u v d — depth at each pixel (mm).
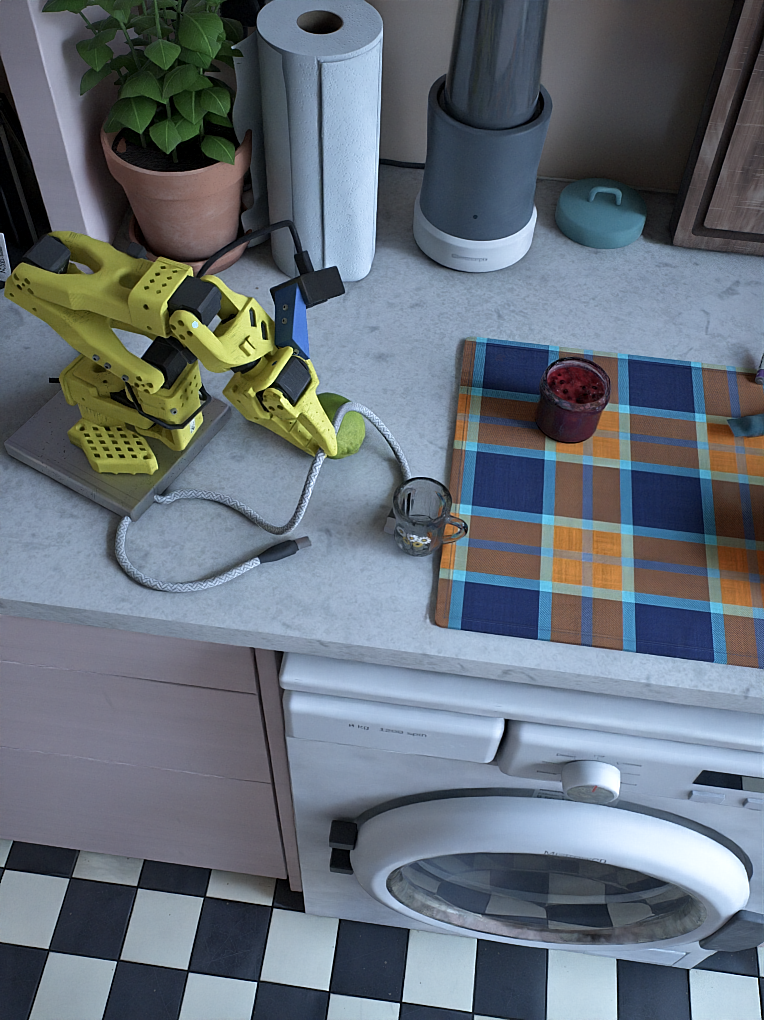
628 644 819
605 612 836
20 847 1590
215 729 1061
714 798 893
